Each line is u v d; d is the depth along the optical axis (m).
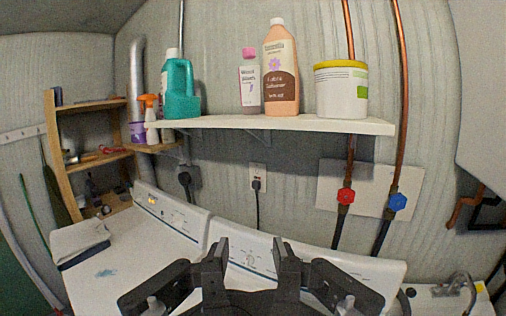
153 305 0.059
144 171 0.971
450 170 0.300
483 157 0.165
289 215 0.614
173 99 0.533
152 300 0.060
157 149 0.673
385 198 0.410
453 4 0.159
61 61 0.762
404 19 0.284
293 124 0.301
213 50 0.621
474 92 0.186
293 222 0.611
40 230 0.660
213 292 0.069
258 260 0.514
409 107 0.346
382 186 0.410
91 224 0.669
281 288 0.071
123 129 1.240
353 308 0.058
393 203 0.337
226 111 0.653
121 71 1.098
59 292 0.642
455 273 0.275
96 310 0.290
